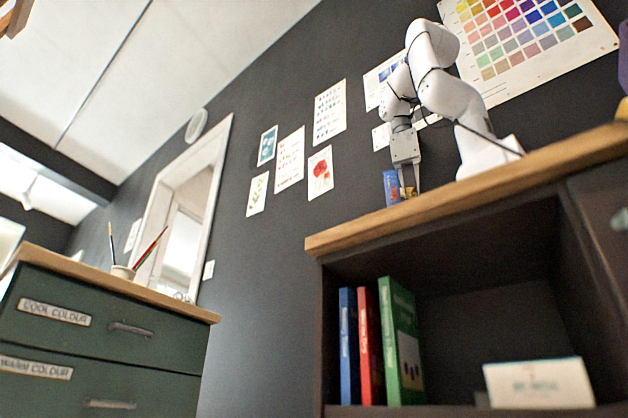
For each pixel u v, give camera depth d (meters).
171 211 2.903
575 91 0.808
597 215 0.375
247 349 1.234
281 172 1.567
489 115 0.944
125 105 2.880
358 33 1.613
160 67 2.541
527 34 0.964
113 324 0.650
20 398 0.511
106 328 0.656
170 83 2.665
